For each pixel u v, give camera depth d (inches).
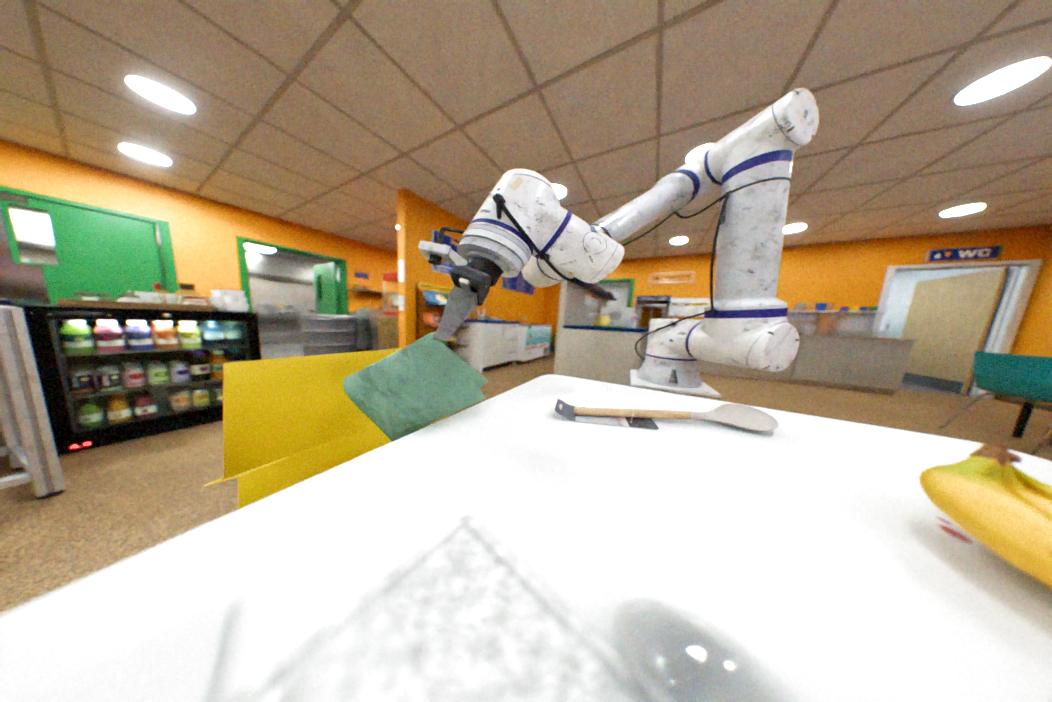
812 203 84.66
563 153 64.89
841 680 3.55
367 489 7.00
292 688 3.19
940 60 39.38
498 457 8.90
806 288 125.98
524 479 7.73
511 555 5.12
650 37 37.93
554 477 7.90
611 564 5.12
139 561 4.78
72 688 3.09
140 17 38.17
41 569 22.21
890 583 4.97
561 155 65.70
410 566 4.81
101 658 3.46
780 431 12.28
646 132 56.63
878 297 114.54
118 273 86.27
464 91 48.32
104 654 3.50
